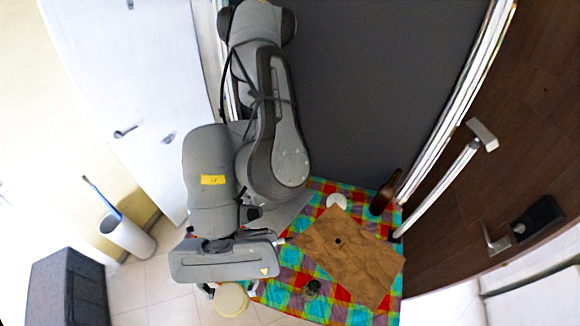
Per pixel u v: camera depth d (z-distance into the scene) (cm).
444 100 50.0
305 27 49.7
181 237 139.1
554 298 49.2
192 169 24.8
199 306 102.3
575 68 25.6
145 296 98.8
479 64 37.4
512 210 46.2
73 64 49.6
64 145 66.6
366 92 57.5
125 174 111.0
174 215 138.0
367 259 61.9
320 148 79.2
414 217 55.6
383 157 72.0
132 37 70.4
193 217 25.1
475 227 63.1
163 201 124.1
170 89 105.2
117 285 98.5
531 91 43.4
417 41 42.6
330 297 52.1
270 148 23.3
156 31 81.1
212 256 26.1
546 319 47.7
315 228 71.0
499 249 46.8
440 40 40.1
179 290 107.8
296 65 58.7
